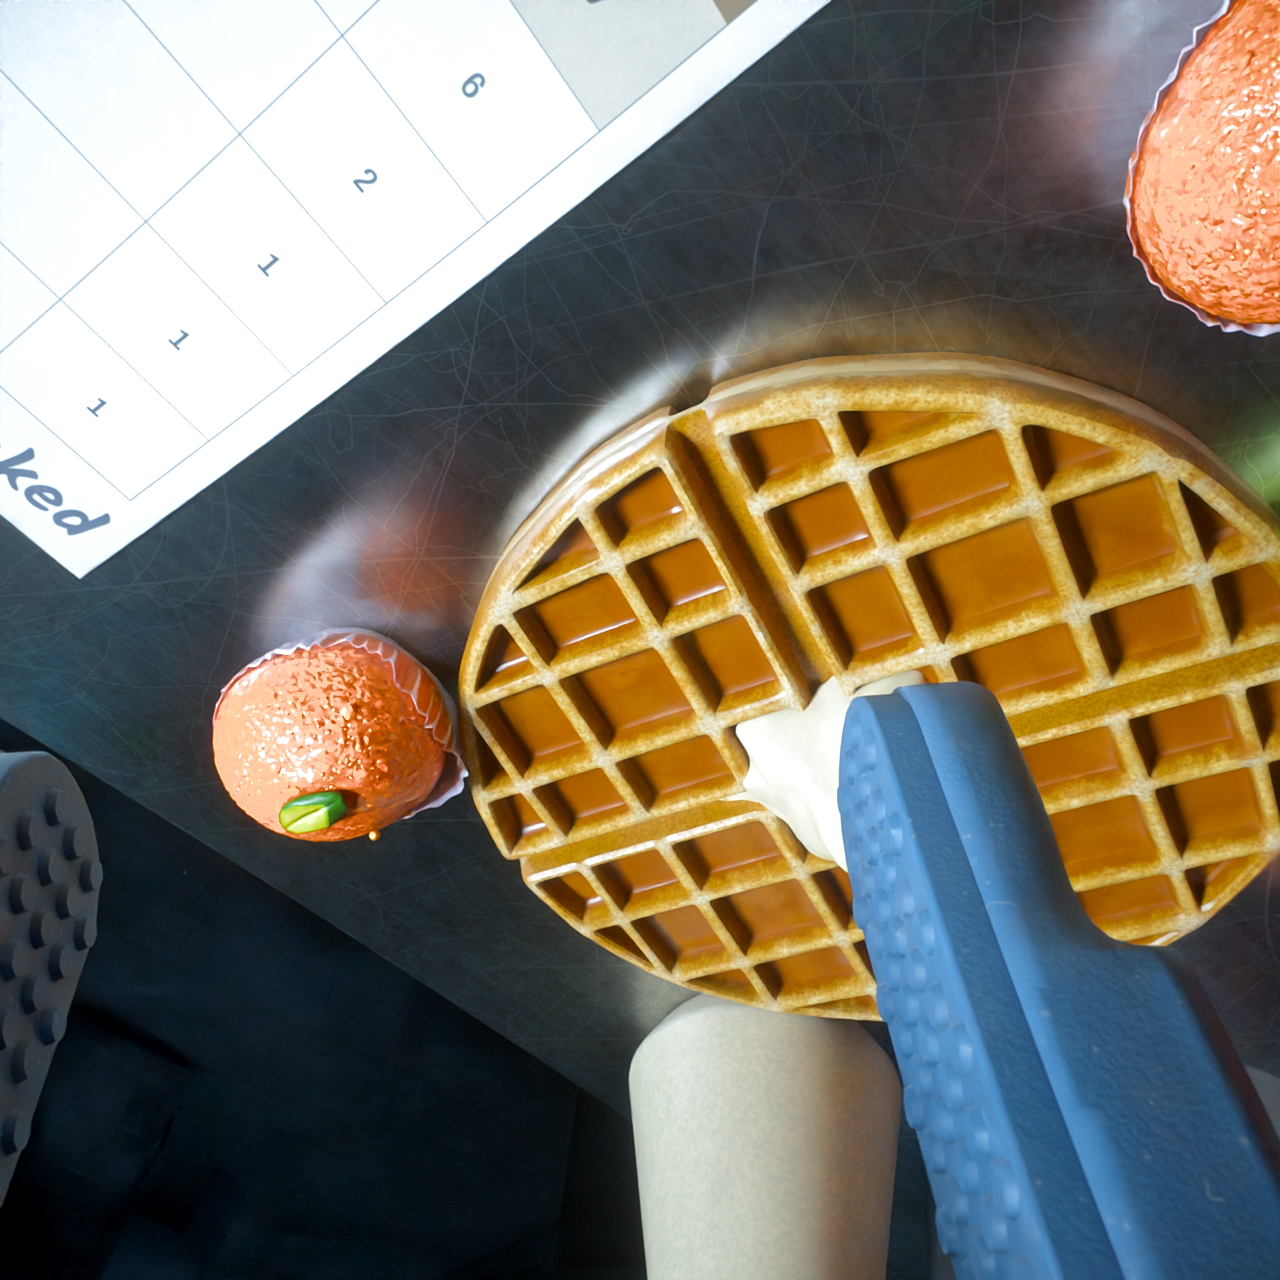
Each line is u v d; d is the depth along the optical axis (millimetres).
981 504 224
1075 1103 70
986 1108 73
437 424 240
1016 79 195
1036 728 254
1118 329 217
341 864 325
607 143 204
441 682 282
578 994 351
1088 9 188
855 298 217
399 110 204
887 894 93
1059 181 203
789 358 225
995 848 84
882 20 191
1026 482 217
